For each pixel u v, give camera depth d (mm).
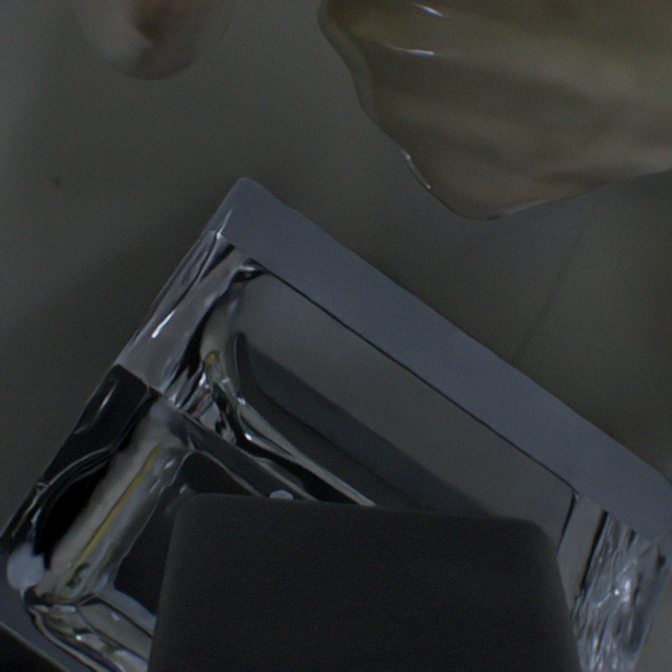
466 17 154
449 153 166
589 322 277
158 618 148
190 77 277
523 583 156
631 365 278
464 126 162
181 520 163
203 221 284
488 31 154
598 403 281
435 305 281
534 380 282
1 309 296
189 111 279
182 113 279
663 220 270
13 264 293
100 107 282
